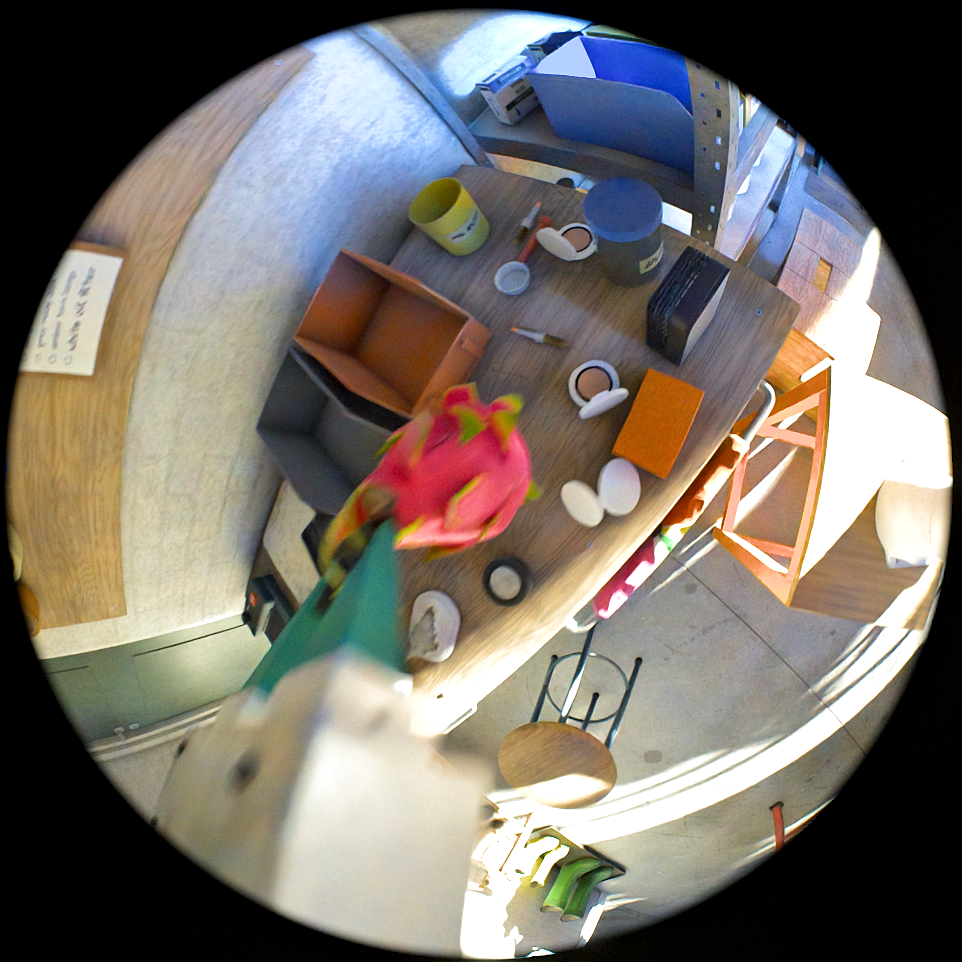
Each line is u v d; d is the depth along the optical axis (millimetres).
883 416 290
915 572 246
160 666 713
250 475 613
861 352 574
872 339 543
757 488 938
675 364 339
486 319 444
